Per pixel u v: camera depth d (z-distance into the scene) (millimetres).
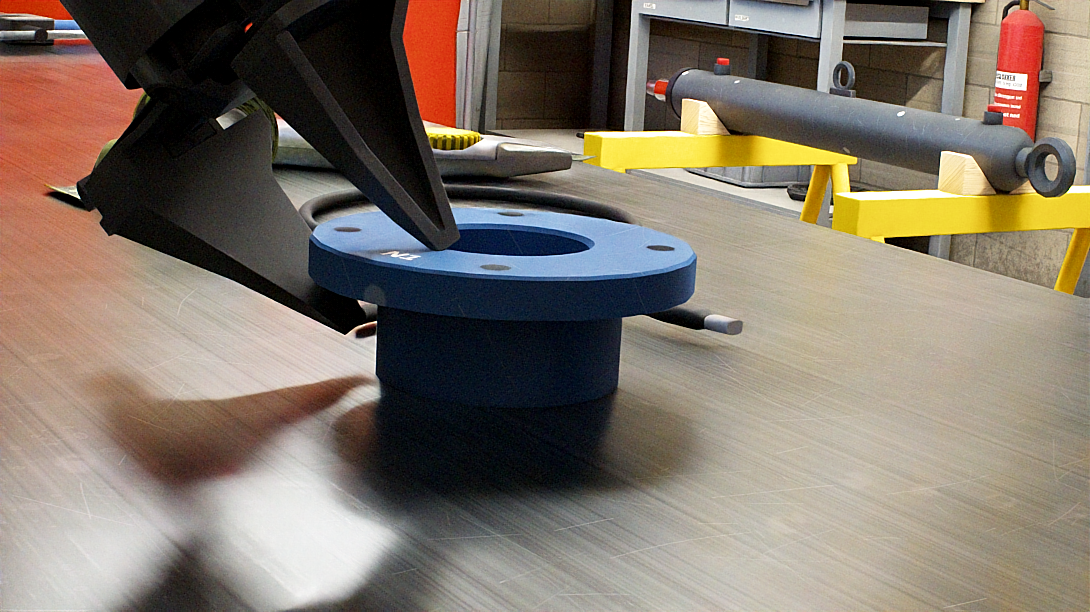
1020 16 5589
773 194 6118
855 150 3114
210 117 546
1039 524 451
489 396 529
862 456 503
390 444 487
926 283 761
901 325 676
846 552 424
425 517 430
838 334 654
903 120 3009
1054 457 512
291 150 975
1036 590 404
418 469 467
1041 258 5742
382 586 384
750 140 3469
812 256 807
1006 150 2821
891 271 784
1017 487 482
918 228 2792
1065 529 448
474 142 974
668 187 989
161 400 514
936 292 743
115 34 530
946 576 411
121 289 654
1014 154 2819
